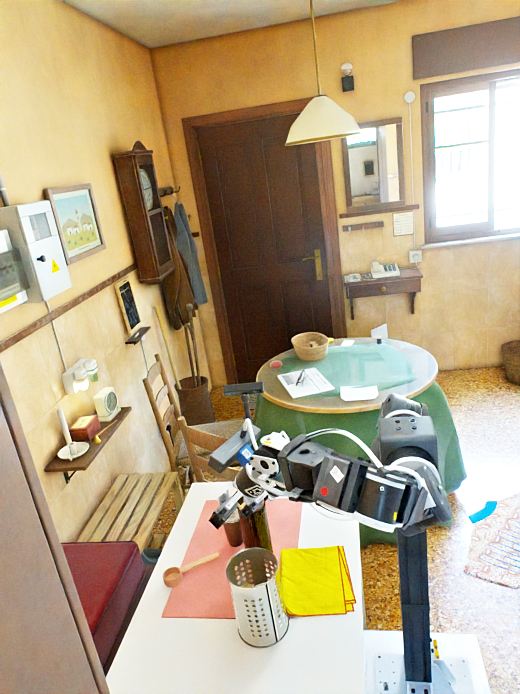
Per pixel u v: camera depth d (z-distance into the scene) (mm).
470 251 3861
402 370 2516
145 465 2967
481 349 4114
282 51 3553
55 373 2139
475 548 2382
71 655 331
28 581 295
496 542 2395
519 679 1801
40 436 2000
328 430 834
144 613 1324
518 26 3316
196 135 3817
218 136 3800
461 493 2763
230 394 1635
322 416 2315
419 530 916
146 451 2998
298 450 853
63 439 2156
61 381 2178
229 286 4194
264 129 3744
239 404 4152
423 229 3848
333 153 3742
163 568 1466
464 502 2693
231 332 4333
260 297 4199
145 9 2773
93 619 1497
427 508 895
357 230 3911
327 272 4066
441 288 3985
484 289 3946
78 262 2405
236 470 1925
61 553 330
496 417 3428
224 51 3598
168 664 1178
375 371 2558
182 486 2656
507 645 1925
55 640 316
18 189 1995
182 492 2667
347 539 1472
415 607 1191
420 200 3780
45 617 308
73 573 1685
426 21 3387
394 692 1328
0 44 1961
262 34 3533
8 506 284
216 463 901
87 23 2710
